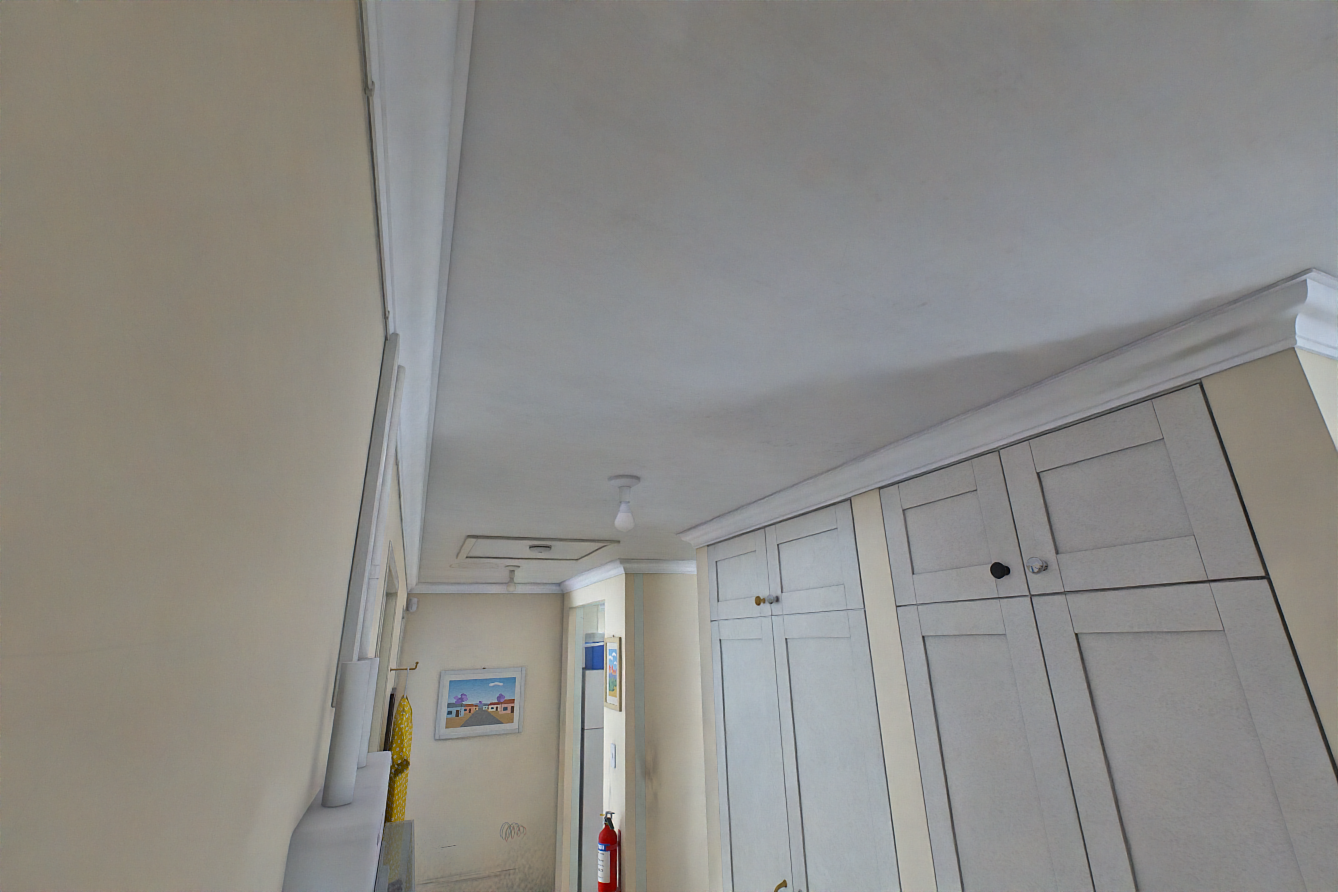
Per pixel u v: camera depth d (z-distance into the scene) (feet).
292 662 1.235
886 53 1.561
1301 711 2.612
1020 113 1.756
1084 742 3.428
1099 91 1.692
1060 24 1.500
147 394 0.496
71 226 0.374
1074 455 3.651
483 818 13.679
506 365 3.257
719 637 7.631
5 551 0.347
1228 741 2.852
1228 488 2.931
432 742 13.745
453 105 1.647
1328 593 2.577
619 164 1.900
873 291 2.655
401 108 1.514
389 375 2.361
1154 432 3.258
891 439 4.723
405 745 6.912
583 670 15.352
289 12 0.755
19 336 0.339
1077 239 2.339
